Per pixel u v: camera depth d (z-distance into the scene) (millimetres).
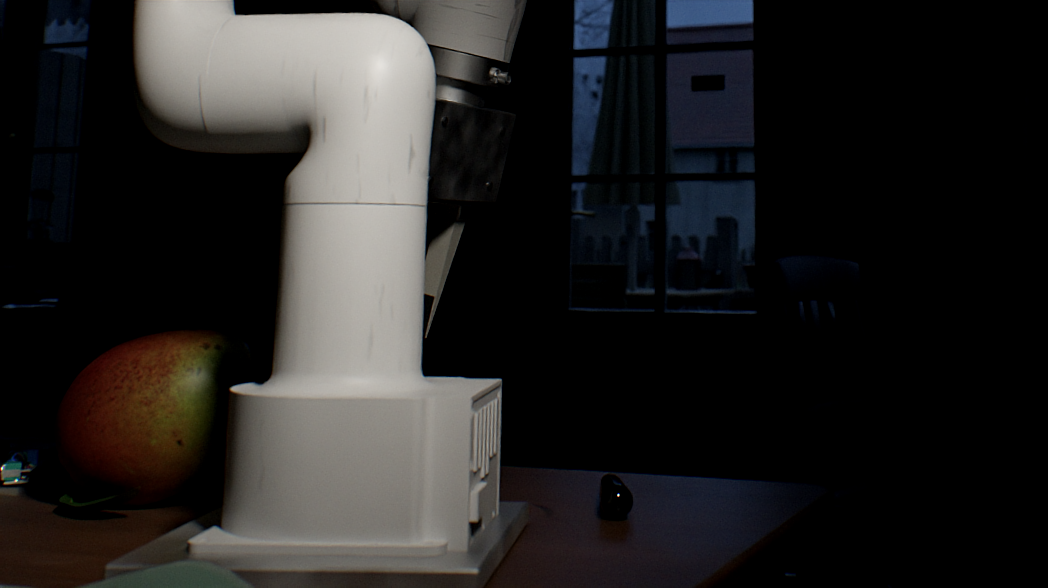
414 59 763
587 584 672
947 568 3760
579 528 810
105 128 4900
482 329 4355
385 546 673
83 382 871
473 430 706
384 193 739
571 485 962
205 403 853
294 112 748
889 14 4003
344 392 708
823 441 3927
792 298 2649
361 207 732
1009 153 3812
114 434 841
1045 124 4041
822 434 3931
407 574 646
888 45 3980
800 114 4138
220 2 799
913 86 3925
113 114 4874
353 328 720
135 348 876
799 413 2552
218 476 996
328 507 681
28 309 3487
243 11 4892
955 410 3828
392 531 677
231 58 754
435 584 645
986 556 2315
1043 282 3809
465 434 694
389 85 748
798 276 2717
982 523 2342
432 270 1051
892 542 2418
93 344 3570
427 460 691
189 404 848
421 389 733
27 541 768
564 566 711
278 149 772
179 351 866
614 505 832
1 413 4068
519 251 4370
